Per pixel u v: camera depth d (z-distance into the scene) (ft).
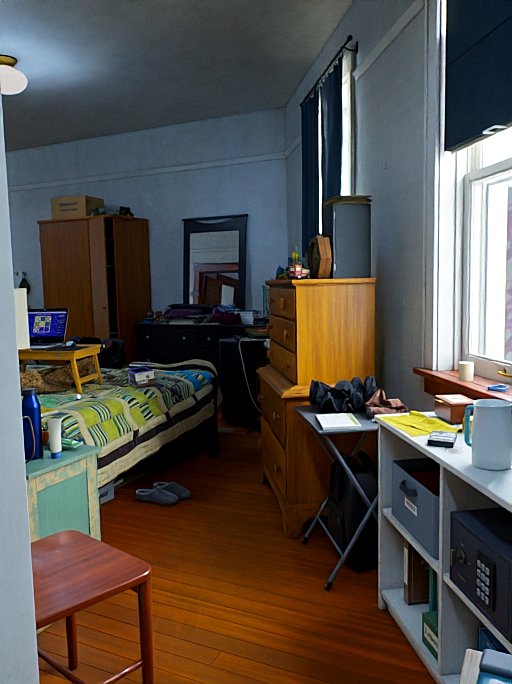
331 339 9.376
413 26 8.802
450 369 8.441
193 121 19.865
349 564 8.567
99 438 10.126
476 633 5.740
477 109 7.151
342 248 9.321
